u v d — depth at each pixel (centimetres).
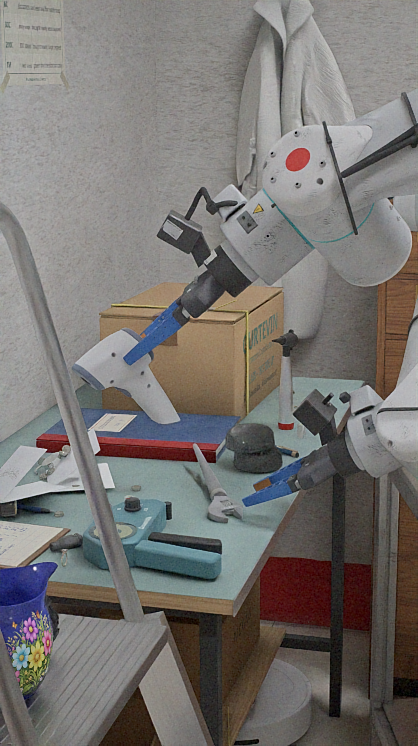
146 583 161.3
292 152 133.0
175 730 153.4
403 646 278.1
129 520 173.8
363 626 321.2
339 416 236.9
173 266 311.5
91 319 266.5
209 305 148.5
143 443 213.3
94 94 260.9
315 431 176.6
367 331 302.2
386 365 266.0
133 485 199.3
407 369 162.0
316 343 306.3
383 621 249.6
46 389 244.0
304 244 148.6
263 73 282.4
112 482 199.1
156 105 302.5
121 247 283.0
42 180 236.4
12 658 127.3
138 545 165.8
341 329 303.8
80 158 255.1
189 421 226.4
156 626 148.8
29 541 174.9
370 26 284.7
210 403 231.2
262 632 277.1
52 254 243.3
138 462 210.9
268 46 282.2
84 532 169.6
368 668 301.0
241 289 152.1
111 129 272.2
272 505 189.4
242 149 293.6
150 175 300.9
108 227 273.8
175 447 211.0
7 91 218.8
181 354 230.7
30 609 127.8
